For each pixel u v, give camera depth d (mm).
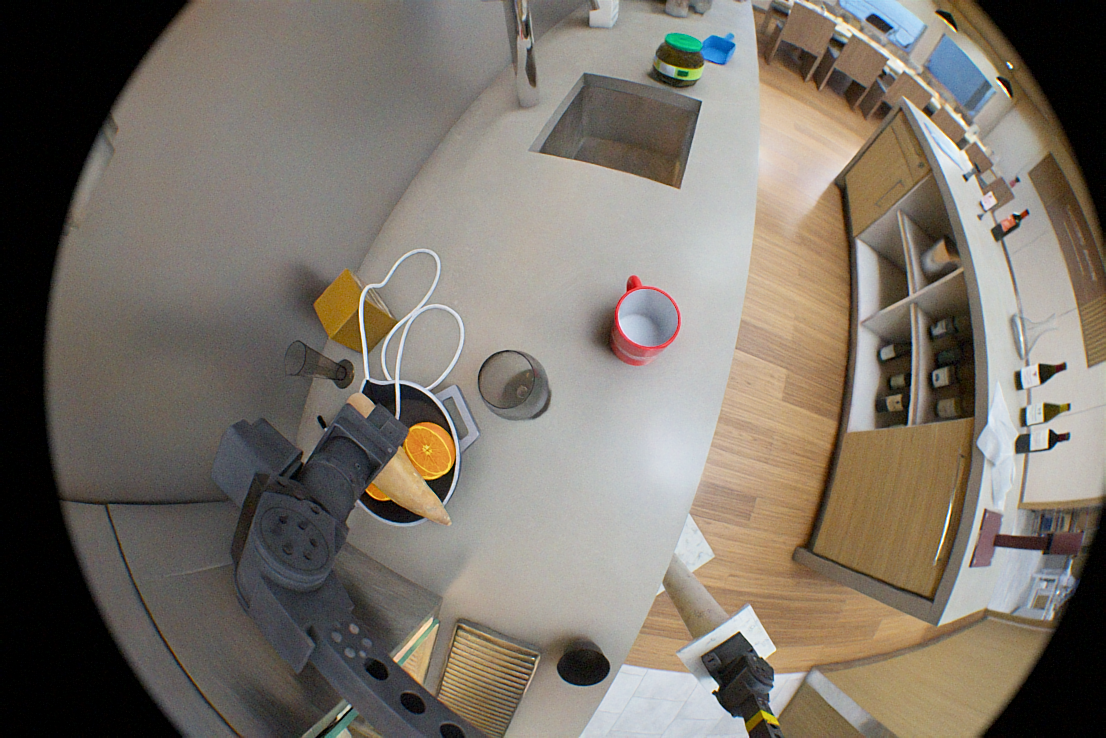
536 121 578
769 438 1354
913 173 855
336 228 420
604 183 541
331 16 168
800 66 1991
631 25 693
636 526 436
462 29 411
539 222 525
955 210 607
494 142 566
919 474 709
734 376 1408
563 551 430
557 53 644
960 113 1263
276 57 146
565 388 473
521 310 495
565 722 363
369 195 461
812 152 1713
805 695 970
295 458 198
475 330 490
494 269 509
